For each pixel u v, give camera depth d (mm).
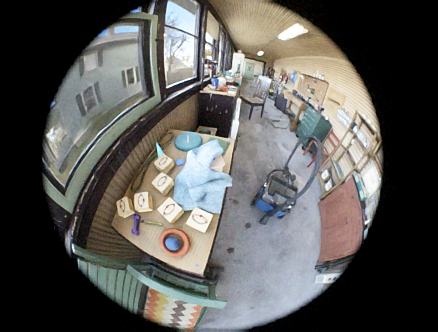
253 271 648
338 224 502
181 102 1017
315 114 1341
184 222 449
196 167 503
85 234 157
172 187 562
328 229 629
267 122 2472
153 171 618
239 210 1125
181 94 887
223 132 1695
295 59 1955
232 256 789
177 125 1128
